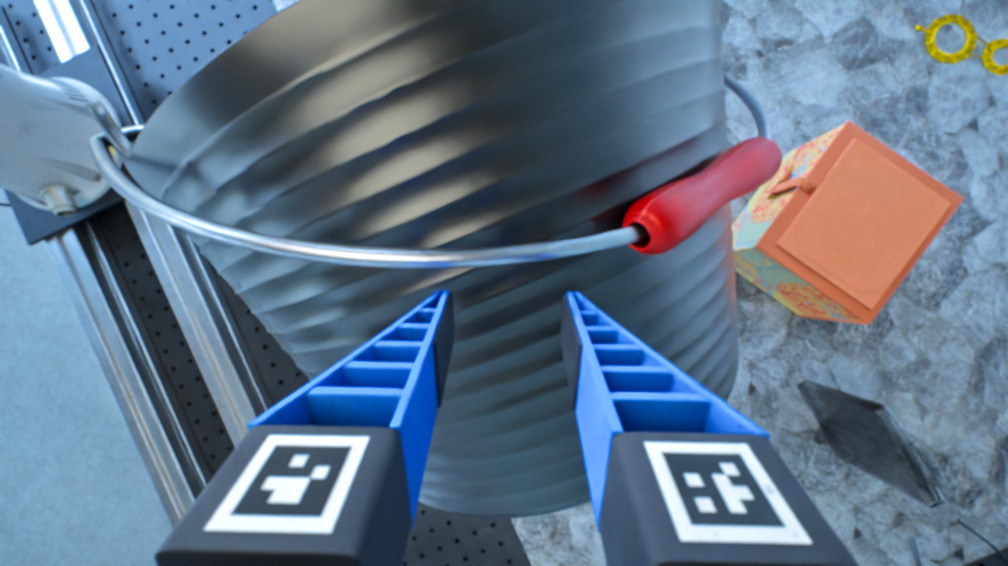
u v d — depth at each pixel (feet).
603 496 0.259
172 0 1.818
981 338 1.671
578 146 0.467
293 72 0.404
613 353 0.328
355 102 0.415
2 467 4.902
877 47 1.682
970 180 1.669
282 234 0.498
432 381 0.341
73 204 1.584
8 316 4.886
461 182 0.452
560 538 1.753
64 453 4.865
